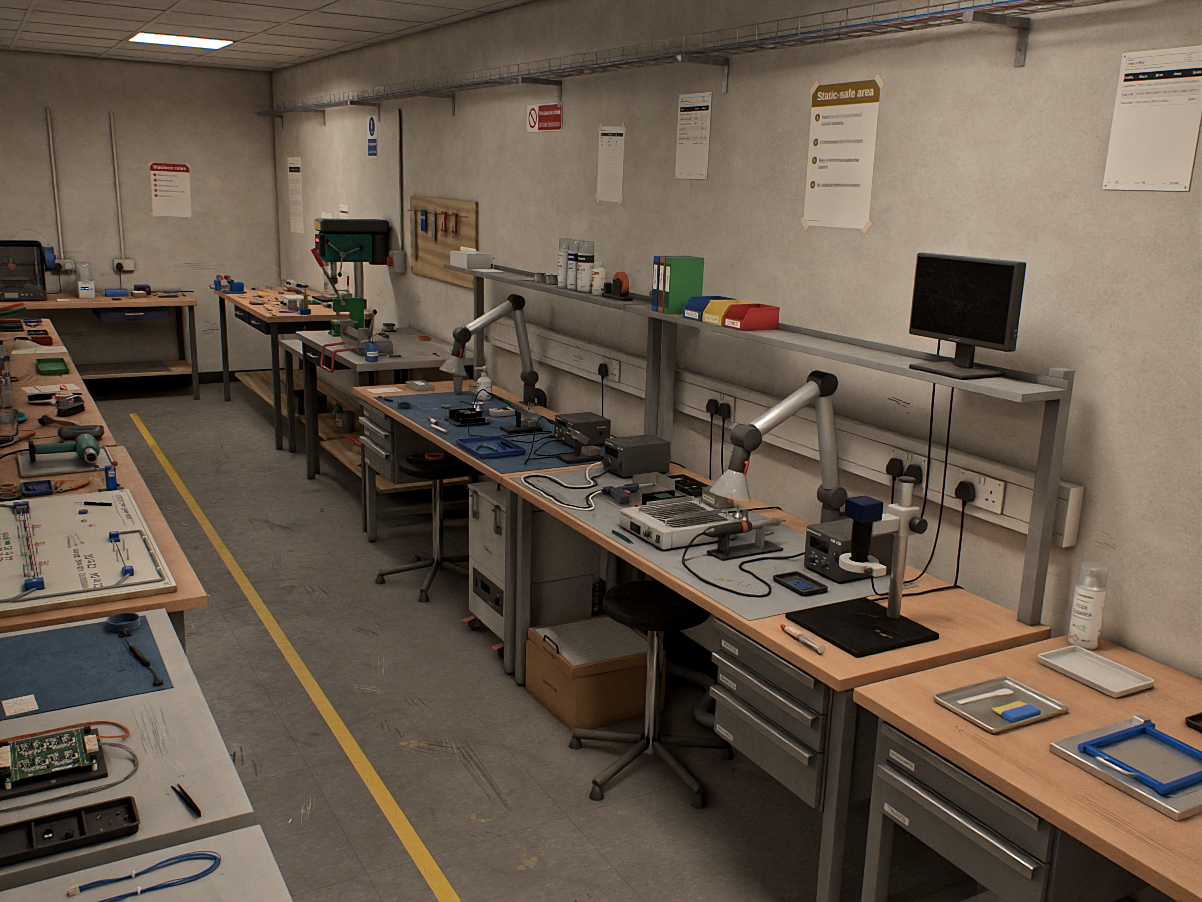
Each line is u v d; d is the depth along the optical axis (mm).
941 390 3051
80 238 8795
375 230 6872
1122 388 2569
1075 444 2693
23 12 6081
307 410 6588
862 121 3225
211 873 1598
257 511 6041
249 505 6144
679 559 3107
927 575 3052
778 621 2697
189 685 2166
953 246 2968
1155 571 2540
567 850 3099
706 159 3915
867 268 3261
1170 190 2424
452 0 5015
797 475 3634
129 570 2674
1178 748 2107
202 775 1851
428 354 5853
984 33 2821
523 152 5203
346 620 4621
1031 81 2711
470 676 4143
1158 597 2540
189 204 9126
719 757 3621
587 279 4349
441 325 6349
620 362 4487
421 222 6386
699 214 3988
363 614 4689
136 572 2702
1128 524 2588
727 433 3960
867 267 3260
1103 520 2645
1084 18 2573
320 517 5971
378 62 6867
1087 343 2638
